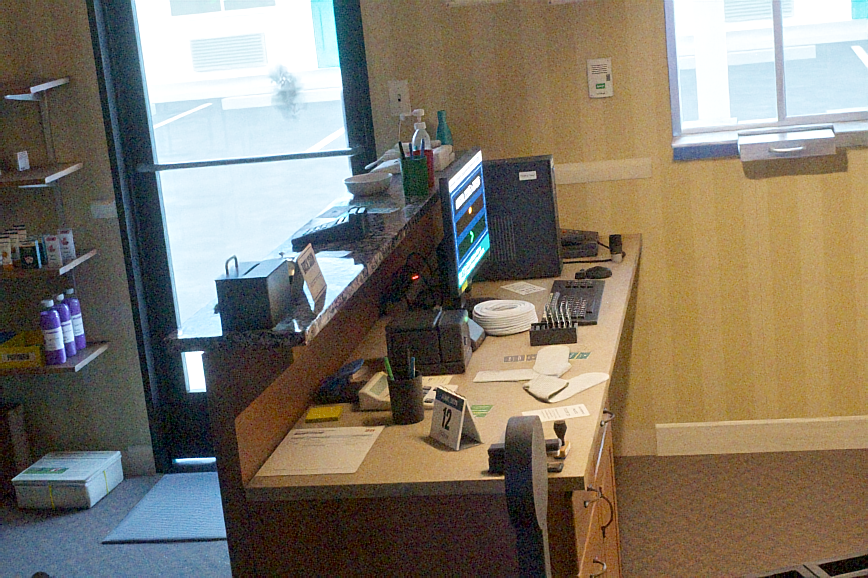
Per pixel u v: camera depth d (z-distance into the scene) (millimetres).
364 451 3220
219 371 3041
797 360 5049
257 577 3137
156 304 5542
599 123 4980
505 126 5039
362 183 4352
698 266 5034
